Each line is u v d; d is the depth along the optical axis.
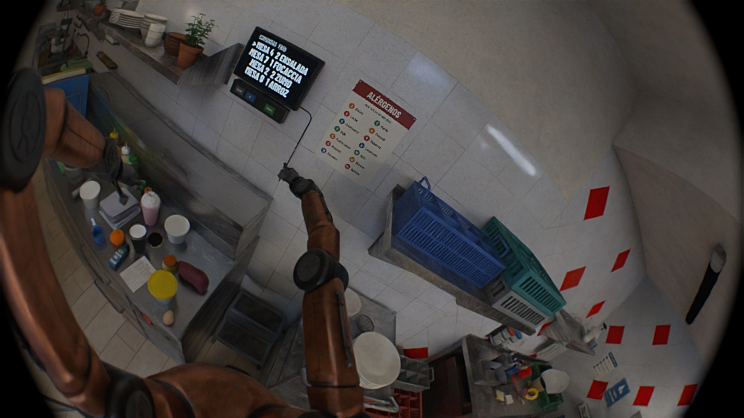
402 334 1.471
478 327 1.385
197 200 0.788
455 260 0.723
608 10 0.378
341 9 0.698
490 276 0.744
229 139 0.977
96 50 0.678
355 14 0.704
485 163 0.907
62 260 0.529
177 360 0.734
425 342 1.500
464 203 0.997
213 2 0.668
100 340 0.529
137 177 0.379
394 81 0.812
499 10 0.616
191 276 0.655
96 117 0.655
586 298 1.217
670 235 0.496
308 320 0.368
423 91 0.815
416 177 0.971
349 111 0.876
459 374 1.316
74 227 0.426
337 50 0.776
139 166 0.759
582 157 0.814
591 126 0.739
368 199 1.040
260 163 1.017
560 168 0.859
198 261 0.778
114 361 0.528
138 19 0.508
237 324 1.282
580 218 0.949
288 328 1.438
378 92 0.833
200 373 0.283
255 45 0.713
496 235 0.914
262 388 0.346
